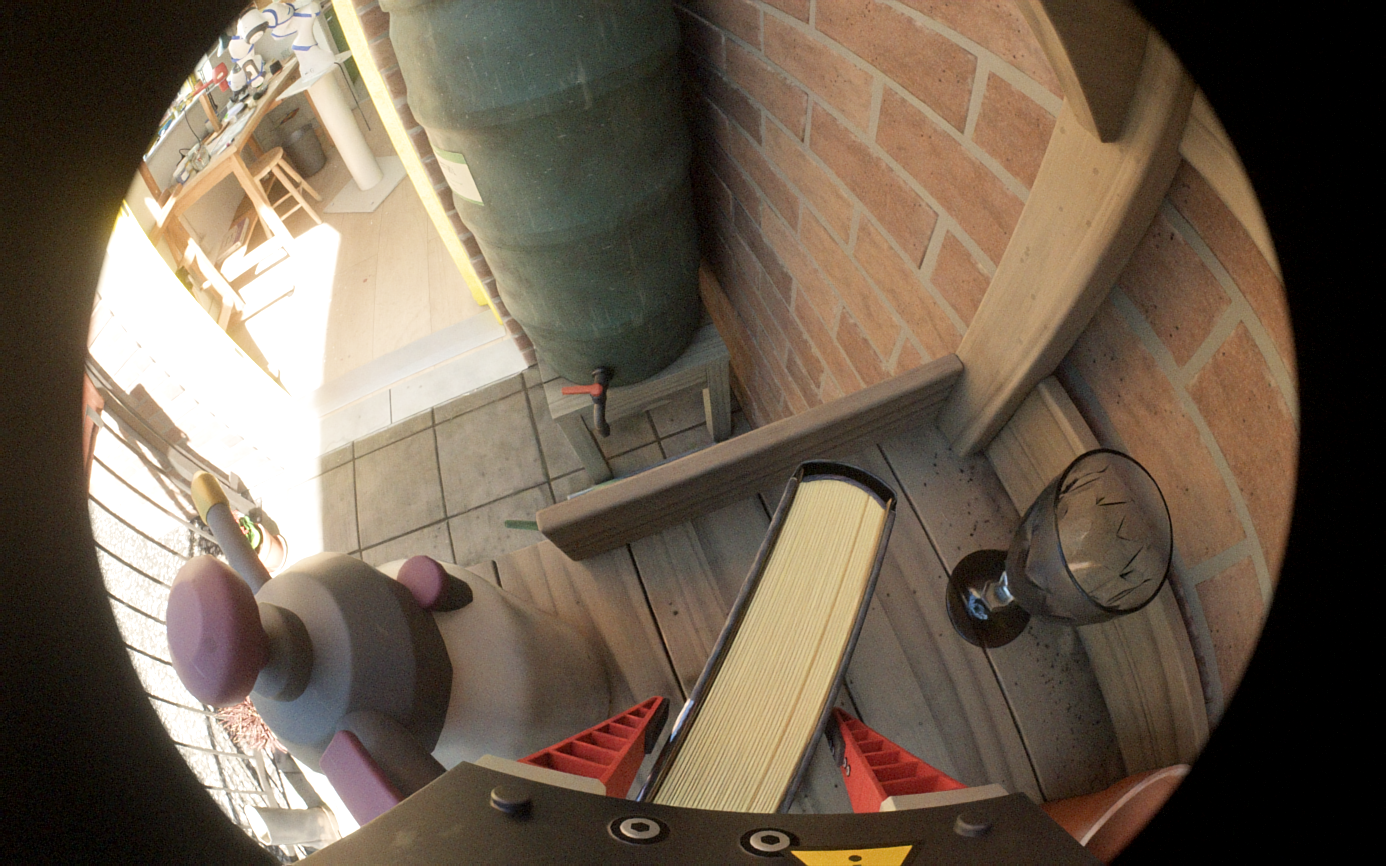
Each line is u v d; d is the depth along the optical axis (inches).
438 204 47.15
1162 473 9.40
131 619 45.85
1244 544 6.63
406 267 73.07
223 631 3.40
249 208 80.25
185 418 41.75
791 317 32.36
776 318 35.00
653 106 23.77
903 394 13.15
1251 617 6.07
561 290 31.17
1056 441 11.72
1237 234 5.23
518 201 25.09
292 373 65.49
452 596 7.31
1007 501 14.33
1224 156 4.06
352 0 21.59
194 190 54.35
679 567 14.37
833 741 5.10
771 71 21.06
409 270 72.61
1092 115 5.31
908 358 20.70
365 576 6.02
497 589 8.95
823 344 29.15
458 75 18.45
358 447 58.09
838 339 26.72
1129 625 9.81
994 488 14.57
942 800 2.88
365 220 81.76
